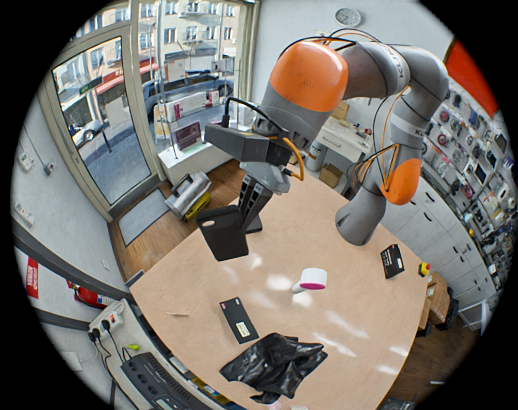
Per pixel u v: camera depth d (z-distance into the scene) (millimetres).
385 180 416
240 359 316
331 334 398
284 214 739
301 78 157
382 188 453
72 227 463
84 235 610
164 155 1549
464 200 611
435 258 909
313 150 1674
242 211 286
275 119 191
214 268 550
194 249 588
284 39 1150
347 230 652
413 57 101
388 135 1199
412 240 1136
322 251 631
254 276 548
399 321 372
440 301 572
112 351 157
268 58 1493
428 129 718
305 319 447
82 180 767
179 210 1294
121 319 278
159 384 129
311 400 188
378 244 660
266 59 1521
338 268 582
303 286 394
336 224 714
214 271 543
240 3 704
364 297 489
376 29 437
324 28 777
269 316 453
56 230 258
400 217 1177
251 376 267
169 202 1253
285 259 601
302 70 151
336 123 1317
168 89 3120
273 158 225
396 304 437
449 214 662
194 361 292
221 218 258
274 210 749
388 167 397
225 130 166
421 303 397
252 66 1703
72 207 534
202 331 384
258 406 177
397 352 256
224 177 1971
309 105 176
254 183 269
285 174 240
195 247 594
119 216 1414
